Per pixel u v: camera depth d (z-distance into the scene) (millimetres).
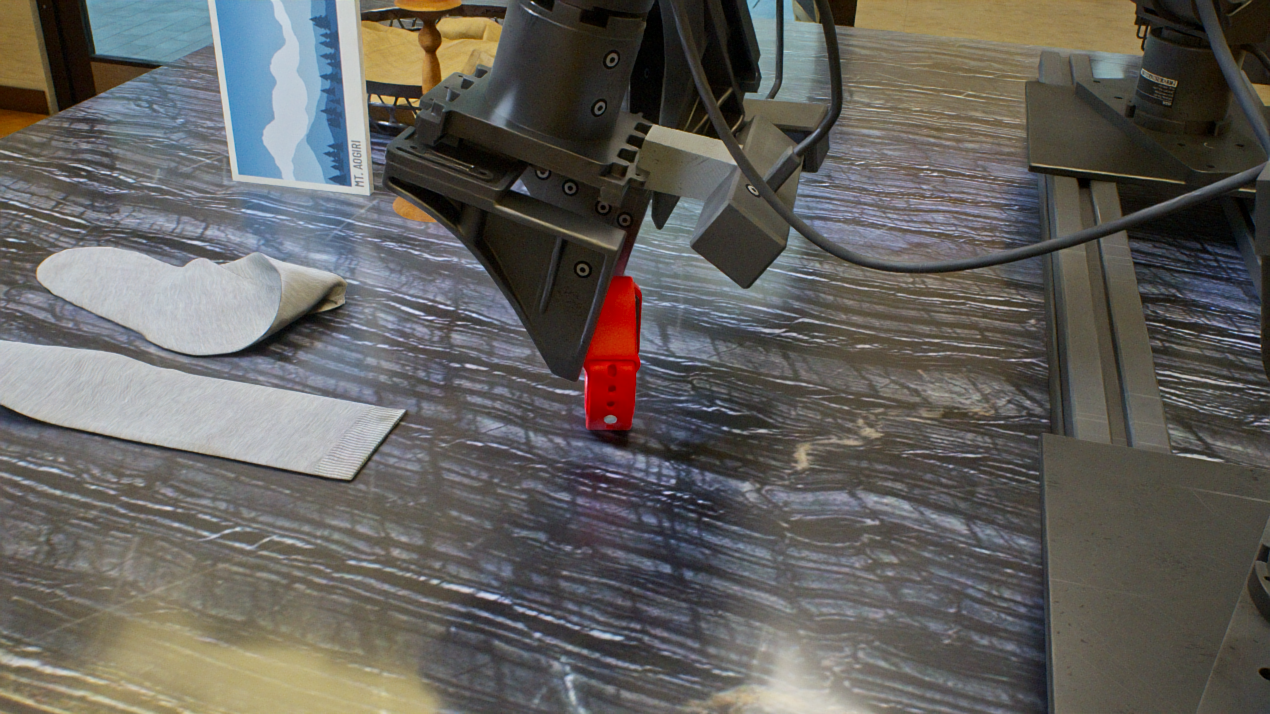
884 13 2715
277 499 526
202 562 488
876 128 985
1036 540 518
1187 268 767
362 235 769
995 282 740
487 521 517
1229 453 583
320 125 808
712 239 470
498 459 558
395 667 441
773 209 485
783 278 735
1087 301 630
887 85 1090
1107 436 517
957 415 604
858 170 900
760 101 682
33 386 583
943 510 535
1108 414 534
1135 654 392
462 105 499
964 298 719
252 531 506
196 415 577
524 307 524
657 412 598
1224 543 445
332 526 511
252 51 792
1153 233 815
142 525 507
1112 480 478
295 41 783
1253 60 1383
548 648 452
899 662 451
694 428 586
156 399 587
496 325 671
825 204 840
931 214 831
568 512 525
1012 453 576
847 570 497
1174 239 807
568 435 577
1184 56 799
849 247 778
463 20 1088
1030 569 501
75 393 585
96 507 517
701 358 646
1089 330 601
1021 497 545
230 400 590
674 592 481
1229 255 787
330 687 431
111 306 670
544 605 472
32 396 579
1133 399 544
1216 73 799
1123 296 636
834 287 726
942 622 471
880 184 877
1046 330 682
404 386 611
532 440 572
